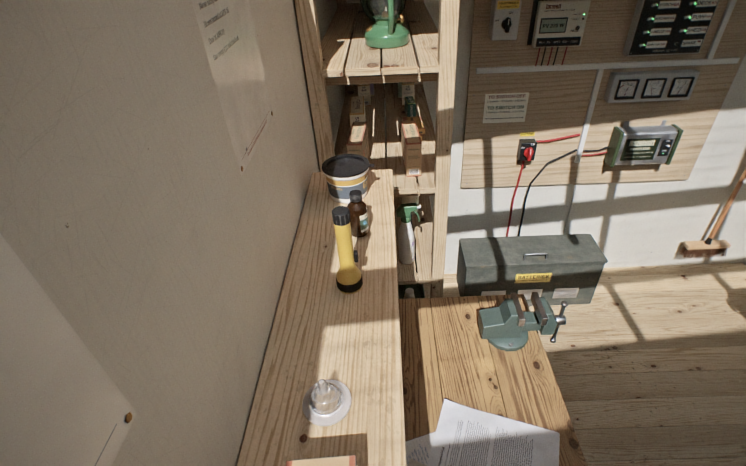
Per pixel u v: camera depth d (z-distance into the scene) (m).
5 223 0.214
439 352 1.190
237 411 0.511
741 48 1.898
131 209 0.318
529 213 2.467
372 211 0.905
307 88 1.043
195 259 0.419
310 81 1.015
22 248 0.223
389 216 0.888
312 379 0.583
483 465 0.939
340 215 0.622
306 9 0.919
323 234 0.847
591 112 2.058
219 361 0.465
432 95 2.034
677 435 1.862
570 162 2.243
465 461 0.948
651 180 2.317
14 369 0.215
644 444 1.837
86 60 0.276
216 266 0.468
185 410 0.387
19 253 0.221
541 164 2.249
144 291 0.331
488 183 2.317
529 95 2.019
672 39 1.824
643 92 1.954
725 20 1.812
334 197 0.933
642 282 2.618
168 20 0.383
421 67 0.999
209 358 0.441
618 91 1.949
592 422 1.924
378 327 0.652
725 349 2.206
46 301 0.236
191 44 0.427
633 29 1.809
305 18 0.930
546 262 2.285
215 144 0.478
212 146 0.469
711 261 2.716
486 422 1.020
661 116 2.091
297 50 0.941
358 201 0.788
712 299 2.484
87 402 0.265
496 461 0.944
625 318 2.398
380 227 0.858
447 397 1.079
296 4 0.913
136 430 0.314
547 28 1.783
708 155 2.248
